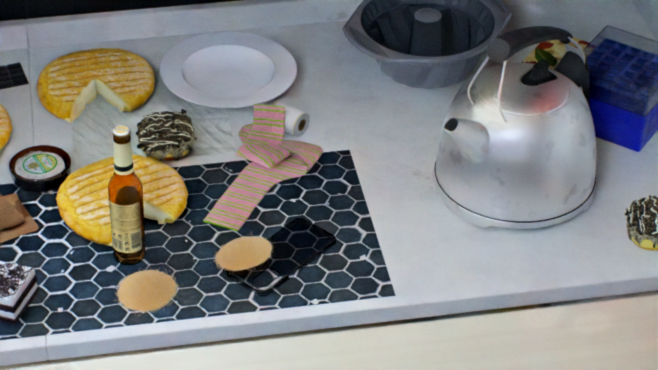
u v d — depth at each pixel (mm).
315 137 2614
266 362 505
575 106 2389
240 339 2328
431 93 2714
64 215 2417
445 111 2673
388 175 2535
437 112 2671
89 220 2397
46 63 2781
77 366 506
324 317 2285
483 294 2316
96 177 2473
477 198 2411
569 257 2381
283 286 2326
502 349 508
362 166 2554
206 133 2620
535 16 2908
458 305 2316
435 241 2409
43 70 2718
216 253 2383
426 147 2594
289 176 2526
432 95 2710
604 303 531
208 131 2624
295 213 2458
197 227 2431
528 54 2785
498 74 2429
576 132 2377
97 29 2817
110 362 508
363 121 2650
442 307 2313
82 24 2805
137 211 2301
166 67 2703
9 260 2369
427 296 2312
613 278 2344
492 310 2379
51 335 2244
